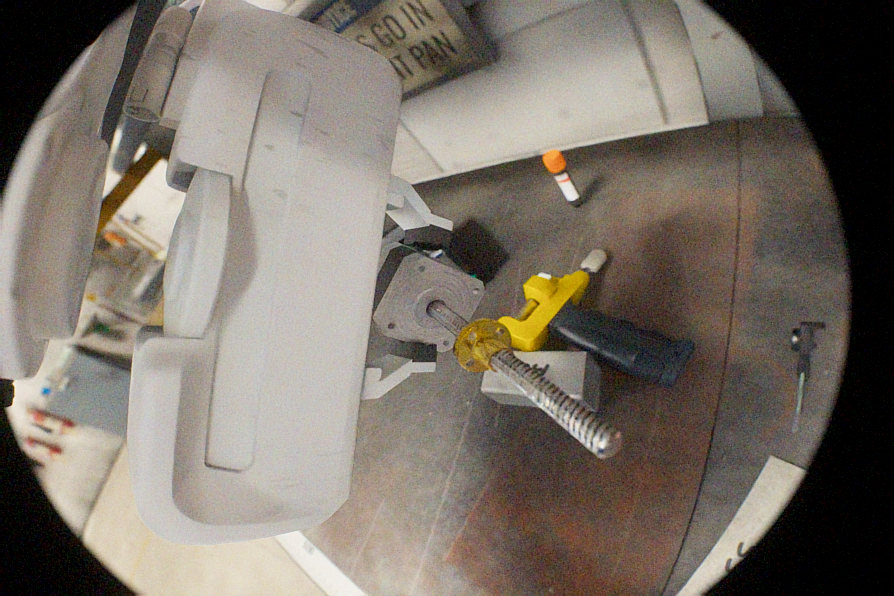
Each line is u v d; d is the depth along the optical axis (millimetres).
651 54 387
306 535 368
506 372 113
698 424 227
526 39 435
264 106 114
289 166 120
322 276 127
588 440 84
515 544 253
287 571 1400
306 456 125
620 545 215
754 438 202
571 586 216
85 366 2827
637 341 252
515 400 297
